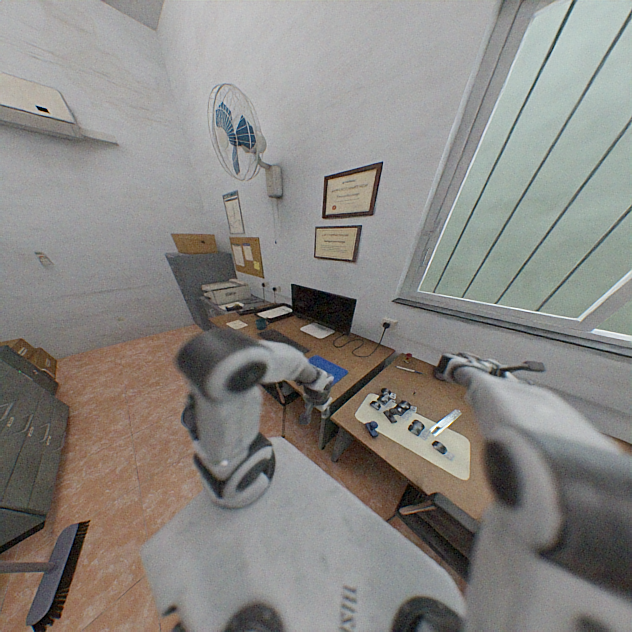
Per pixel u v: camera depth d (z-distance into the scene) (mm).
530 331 702
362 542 289
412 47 618
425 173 726
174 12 1272
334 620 230
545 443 129
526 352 740
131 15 1382
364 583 255
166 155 1832
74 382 1678
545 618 107
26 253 1565
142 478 1025
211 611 235
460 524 398
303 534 296
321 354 1107
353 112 805
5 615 654
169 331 2584
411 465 573
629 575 91
